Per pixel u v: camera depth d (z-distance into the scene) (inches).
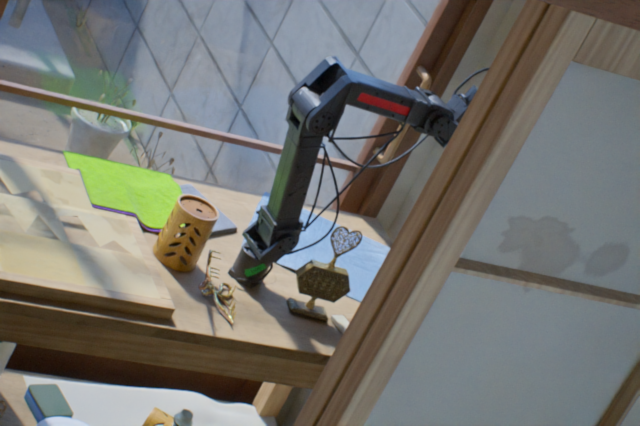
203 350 120.22
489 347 70.40
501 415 72.85
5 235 115.61
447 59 139.81
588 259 69.52
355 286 133.01
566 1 59.67
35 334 114.63
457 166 65.25
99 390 142.71
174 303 119.58
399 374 69.55
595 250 69.38
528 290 69.36
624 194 68.22
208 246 128.49
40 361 144.55
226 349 120.87
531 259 68.48
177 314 118.54
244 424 146.67
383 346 66.96
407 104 122.86
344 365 69.04
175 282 122.02
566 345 71.83
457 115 126.10
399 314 66.36
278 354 121.10
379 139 143.10
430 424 71.72
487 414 72.53
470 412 72.12
